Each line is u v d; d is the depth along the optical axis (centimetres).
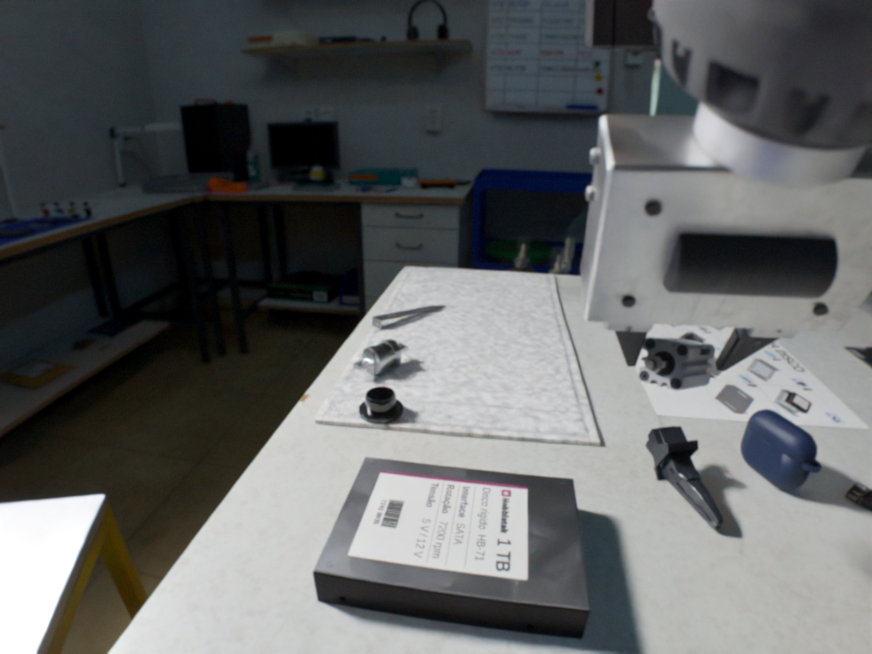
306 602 25.9
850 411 43.1
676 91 605.9
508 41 210.1
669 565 28.0
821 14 8.8
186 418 181.5
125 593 57.9
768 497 33.0
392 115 232.9
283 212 262.1
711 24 10.9
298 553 29.1
